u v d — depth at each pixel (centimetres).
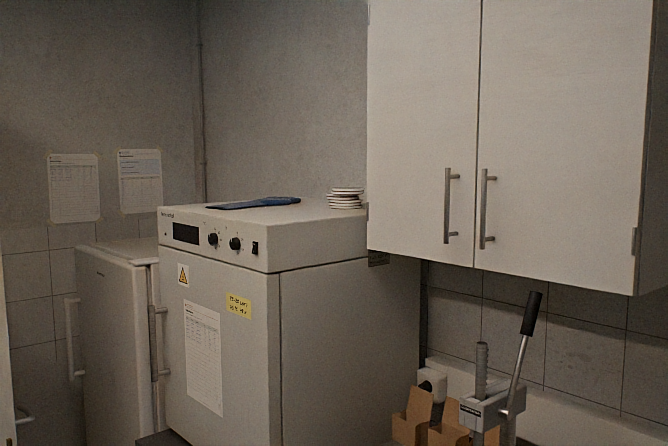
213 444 166.9
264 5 234.2
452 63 128.4
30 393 251.1
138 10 264.7
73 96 250.3
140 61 267.6
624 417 139.9
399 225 144.8
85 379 237.9
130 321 194.9
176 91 280.5
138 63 267.1
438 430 160.1
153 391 199.6
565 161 110.9
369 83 148.1
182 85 282.2
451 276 175.4
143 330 193.7
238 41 250.8
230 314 152.8
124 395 205.6
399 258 168.3
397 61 140.4
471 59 124.6
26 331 247.6
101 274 211.9
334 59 205.8
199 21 270.9
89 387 234.9
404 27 137.8
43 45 240.7
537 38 112.9
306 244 145.2
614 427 136.9
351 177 204.8
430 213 137.0
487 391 122.6
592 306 143.4
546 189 114.3
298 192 228.6
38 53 239.8
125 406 205.8
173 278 176.8
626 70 101.1
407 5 136.5
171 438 188.9
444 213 128.4
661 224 108.7
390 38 141.4
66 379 260.4
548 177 113.8
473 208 127.7
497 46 119.6
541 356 155.1
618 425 136.2
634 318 136.0
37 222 246.0
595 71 105.1
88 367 233.5
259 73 241.2
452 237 132.8
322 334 151.7
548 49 111.4
